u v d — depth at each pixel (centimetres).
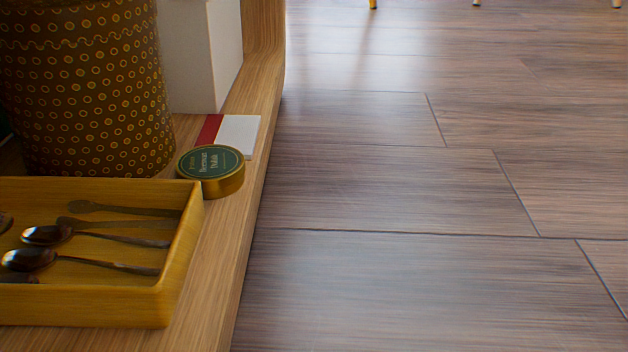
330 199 58.1
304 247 50.9
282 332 41.7
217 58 62.6
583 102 82.5
